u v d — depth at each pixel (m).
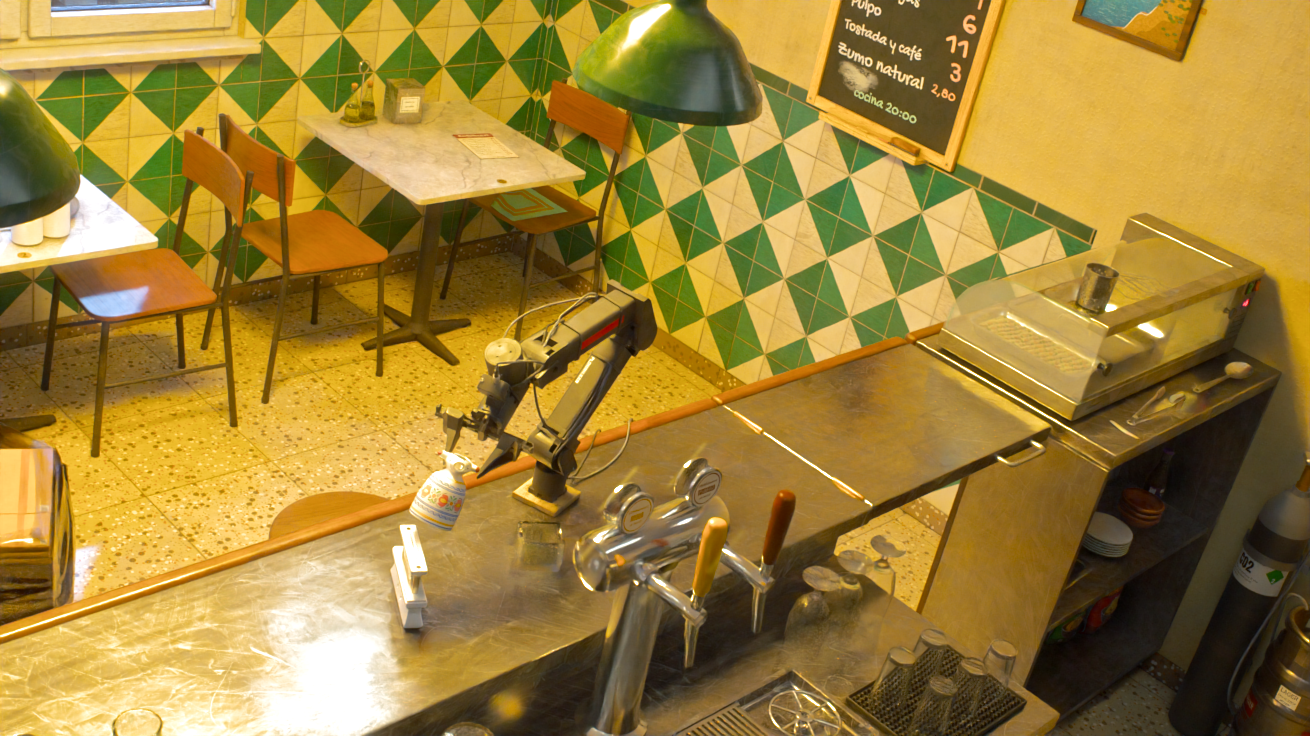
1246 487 4.155
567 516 2.722
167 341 5.002
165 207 4.924
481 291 5.808
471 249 6.022
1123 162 4.215
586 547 2.218
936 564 3.790
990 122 4.487
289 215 4.996
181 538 4.110
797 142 5.018
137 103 4.679
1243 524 4.184
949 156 4.582
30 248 3.830
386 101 5.140
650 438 3.025
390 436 4.775
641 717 2.494
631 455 2.953
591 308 2.632
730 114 2.226
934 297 4.757
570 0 5.642
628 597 2.326
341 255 4.815
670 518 2.296
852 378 3.448
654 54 2.198
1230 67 3.949
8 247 3.811
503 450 2.411
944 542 3.758
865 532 4.857
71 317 4.865
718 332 5.454
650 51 2.200
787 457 3.072
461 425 2.449
